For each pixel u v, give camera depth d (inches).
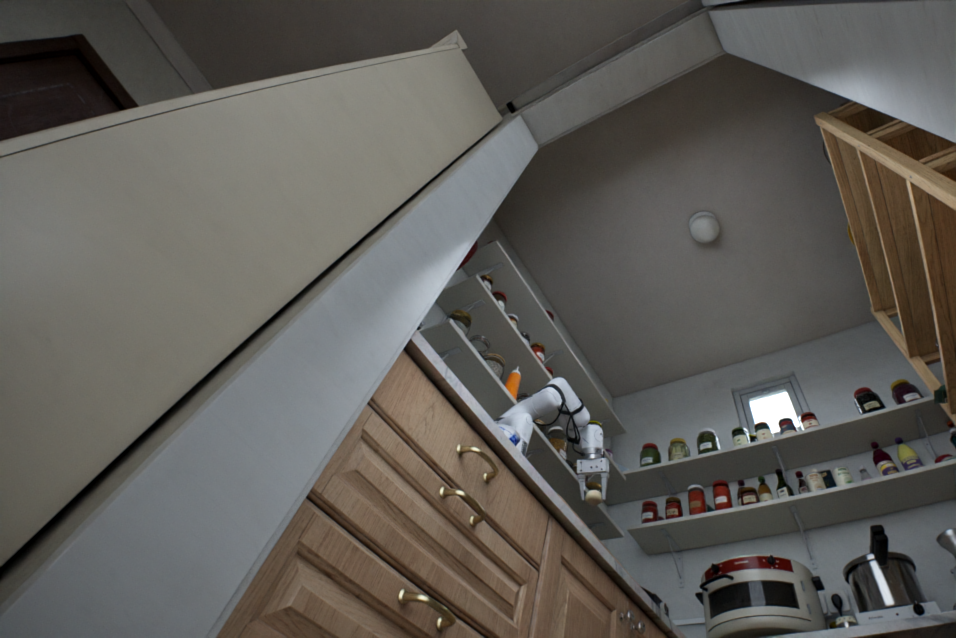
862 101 24.00
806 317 104.57
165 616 13.26
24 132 65.15
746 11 39.70
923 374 65.42
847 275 97.75
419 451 30.12
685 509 87.98
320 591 20.66
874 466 75.89
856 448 78.57
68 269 17.46
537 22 82.56
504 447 36.91
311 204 31.31
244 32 91.13
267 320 27.54
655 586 77.98
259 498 17.63
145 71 87.77
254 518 17.13
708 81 83.09
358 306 26.71
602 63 67.18
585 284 109.25
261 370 19.96
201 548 15.08
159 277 20.75
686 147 89.73
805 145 85.87
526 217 102.80
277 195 28.98
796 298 102.51
